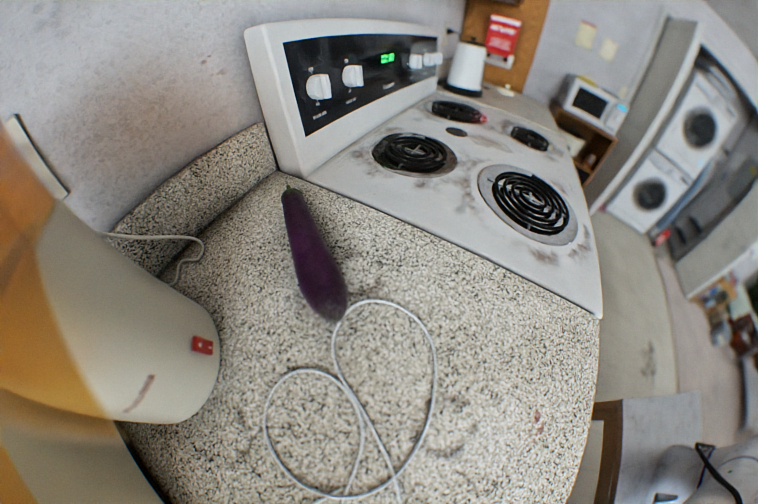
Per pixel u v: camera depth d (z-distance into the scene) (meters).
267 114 0.298
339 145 0.422
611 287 1.217
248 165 0.323
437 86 0.816
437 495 0.122
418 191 0.359
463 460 0.141
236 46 0.208
